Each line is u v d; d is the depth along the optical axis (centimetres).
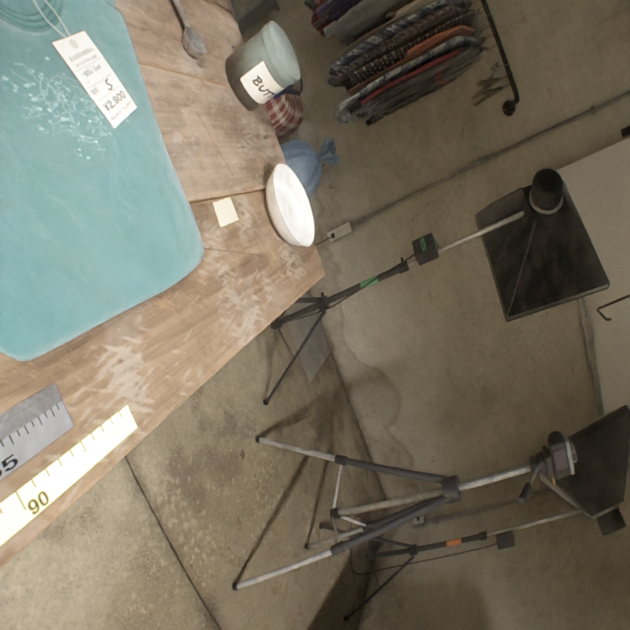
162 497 117.8
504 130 207.8
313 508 199.0
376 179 238.2
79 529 89.2
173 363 34.1
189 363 36.0
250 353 188.2
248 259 50.8
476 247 229.5
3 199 21.4
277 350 211.6
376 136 231.6
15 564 74.6
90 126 30.0
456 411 259.2
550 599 162.5
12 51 24.5
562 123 194.3
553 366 231.0
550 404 237.2
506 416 248.8
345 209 249.0
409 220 238.2
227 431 157.5
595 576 160.3
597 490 148.7
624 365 203.4
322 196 251.5
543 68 192.0
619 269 192.6
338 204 249.5
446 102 214.0
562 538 187.3
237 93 58.6
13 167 22.6
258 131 63.7
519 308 145.5
